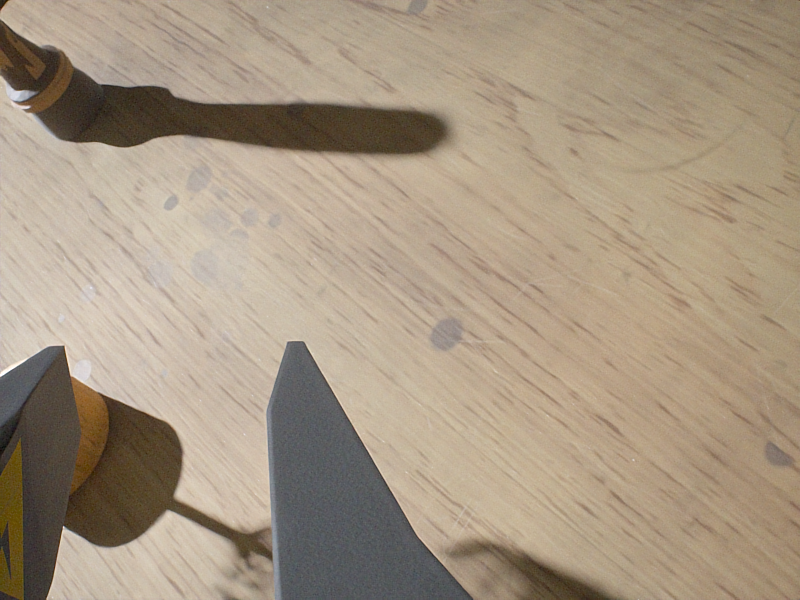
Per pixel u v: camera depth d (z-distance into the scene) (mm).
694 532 363
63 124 594
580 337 412
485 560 391
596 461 389
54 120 592
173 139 565
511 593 382
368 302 464
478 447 412
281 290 488
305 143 521
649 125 439
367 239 479
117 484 483
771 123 415
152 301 522
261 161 529
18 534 112
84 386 500
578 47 472
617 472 384
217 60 576
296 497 95
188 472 468
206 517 454
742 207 406
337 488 97
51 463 120
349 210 491
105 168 579
